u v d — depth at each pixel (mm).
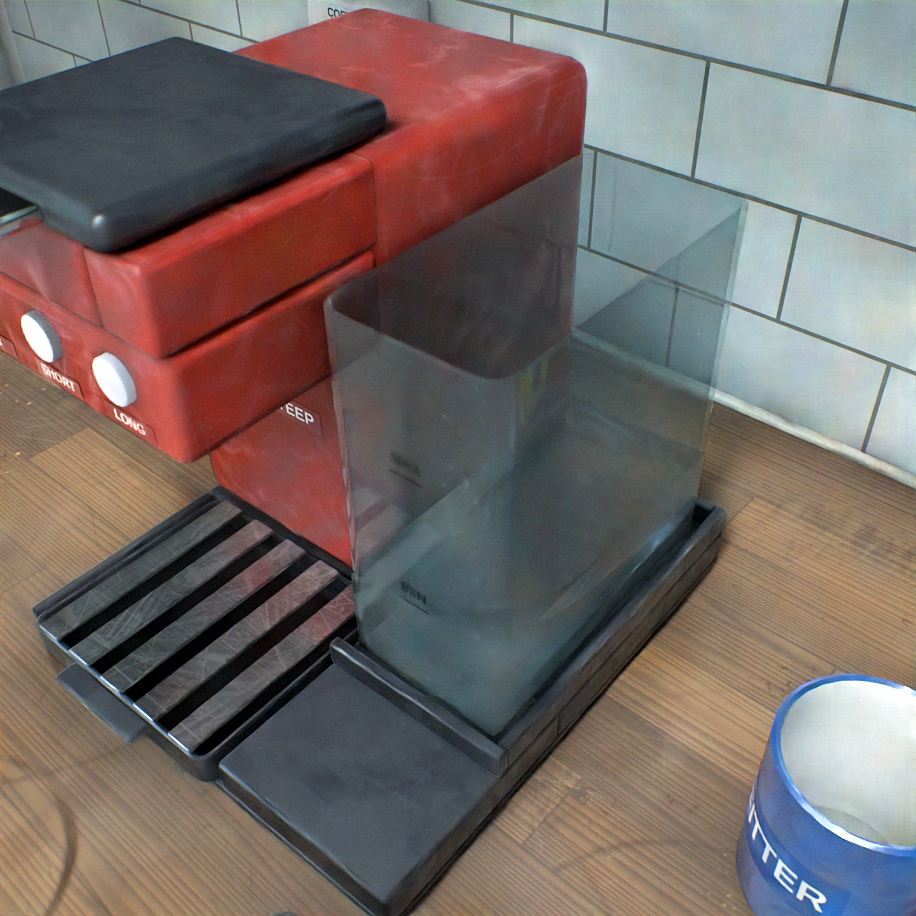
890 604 567
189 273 335
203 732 466
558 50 668
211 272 342
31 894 442
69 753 497
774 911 412
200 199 338
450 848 436
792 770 448
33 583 586
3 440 690
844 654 540
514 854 454
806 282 629
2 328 414
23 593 580
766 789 395
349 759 458
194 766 463
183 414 359
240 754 461
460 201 434
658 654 541
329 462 498
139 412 369
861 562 593
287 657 499
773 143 599
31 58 1146
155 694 483
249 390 379
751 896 425
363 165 380
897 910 378
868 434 652
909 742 420
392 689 472
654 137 651
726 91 602
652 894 439
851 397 647
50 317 377
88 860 454
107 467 667
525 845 458
